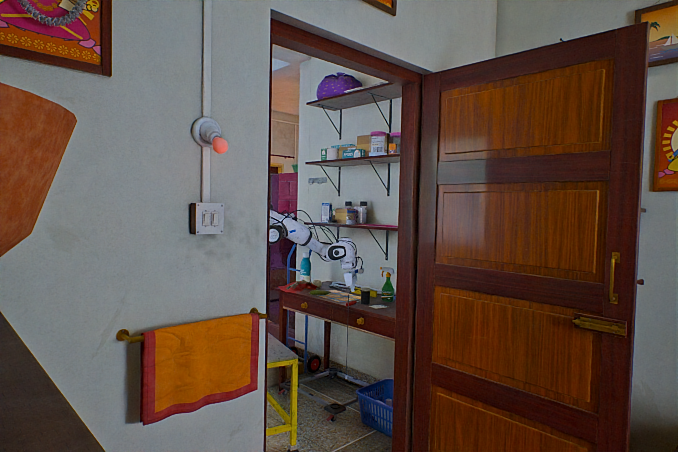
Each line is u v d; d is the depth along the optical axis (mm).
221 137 1439
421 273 2229
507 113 1900
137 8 1244
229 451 1512
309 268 3345
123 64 1225
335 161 3216
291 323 4426
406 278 2282
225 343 1390
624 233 1588
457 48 2360
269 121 1635
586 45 1671
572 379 1724
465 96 2044
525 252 1851
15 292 1080
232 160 1470
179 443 1387
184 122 1352
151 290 1306
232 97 1459
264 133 1551
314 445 2595
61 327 1151
